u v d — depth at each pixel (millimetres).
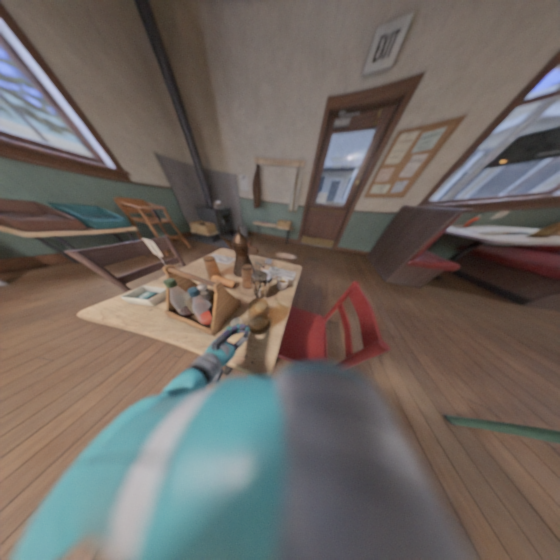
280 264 923
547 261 1995
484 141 2115
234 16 2122
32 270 1747
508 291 2096
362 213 2688
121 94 2099
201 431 88
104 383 938
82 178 1882
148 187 2353
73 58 1856
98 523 119
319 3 1909
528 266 1990
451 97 1953
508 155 2157
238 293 634
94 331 1196
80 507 141
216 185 3238
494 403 1080
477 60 1856
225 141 2740
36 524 157
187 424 95
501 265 2218
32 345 1128
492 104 1949
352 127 2261
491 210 2354
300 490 62
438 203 2467
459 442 899
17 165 1648
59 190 1790
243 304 577
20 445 805
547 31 1784
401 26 1821
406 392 1017
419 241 1866
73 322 1259
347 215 2774
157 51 2063
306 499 60
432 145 2110
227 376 957
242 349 419
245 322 502
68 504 154
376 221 2705
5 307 1368
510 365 1318
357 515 55
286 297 640
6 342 1150
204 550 68
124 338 1149
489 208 2345
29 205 1643
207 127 2733
